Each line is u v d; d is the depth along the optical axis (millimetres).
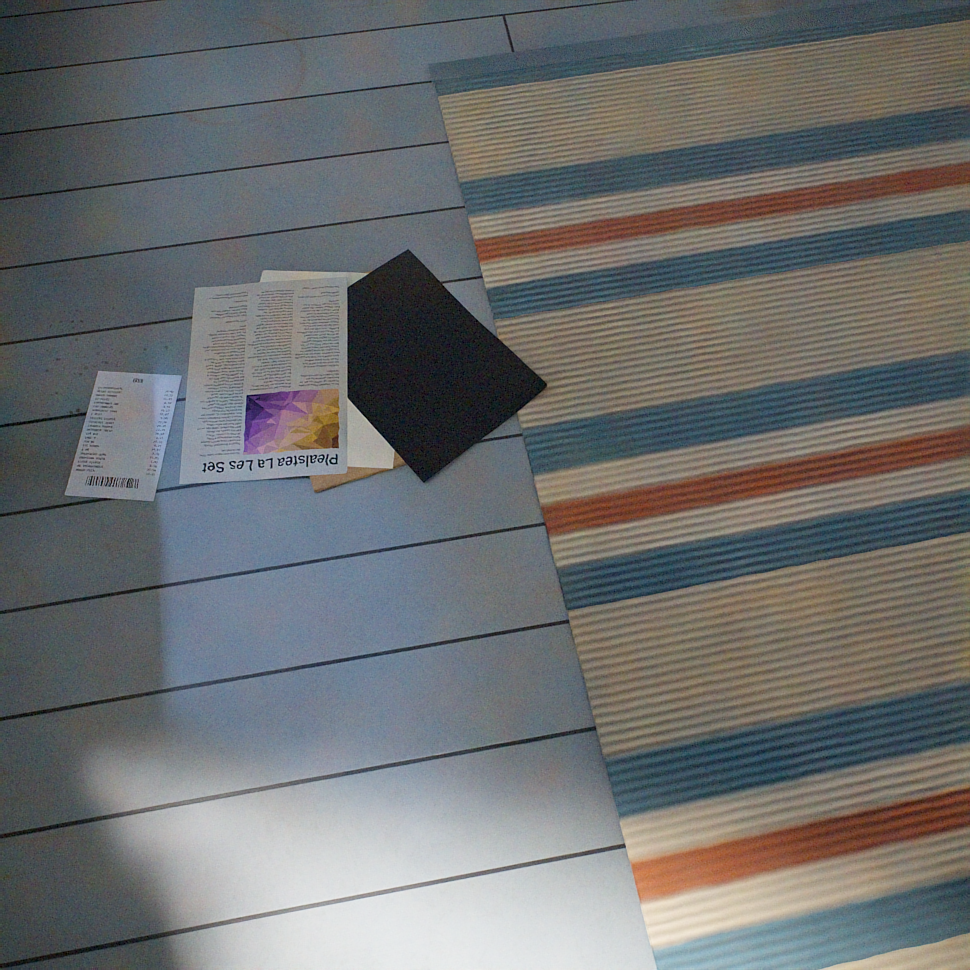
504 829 768
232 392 932
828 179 1049
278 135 1073
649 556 862
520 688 815
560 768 788
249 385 935
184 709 805
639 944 734
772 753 790
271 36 1138
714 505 884
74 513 879
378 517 880
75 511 879
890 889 748
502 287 984
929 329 968
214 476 895
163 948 729
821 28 1147
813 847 760
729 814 770
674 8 1165
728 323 968
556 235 1013
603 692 810
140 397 929
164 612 840
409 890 748
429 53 1129
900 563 862
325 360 943
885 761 789
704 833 764
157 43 1131
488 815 772
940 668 822
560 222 1020
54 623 835
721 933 734
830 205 1033
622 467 899
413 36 1140
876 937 734
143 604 843
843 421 922
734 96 1099
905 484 895
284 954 729
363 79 1110
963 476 899
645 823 766
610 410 925
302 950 730
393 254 1006
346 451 903
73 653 824
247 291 980
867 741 795
